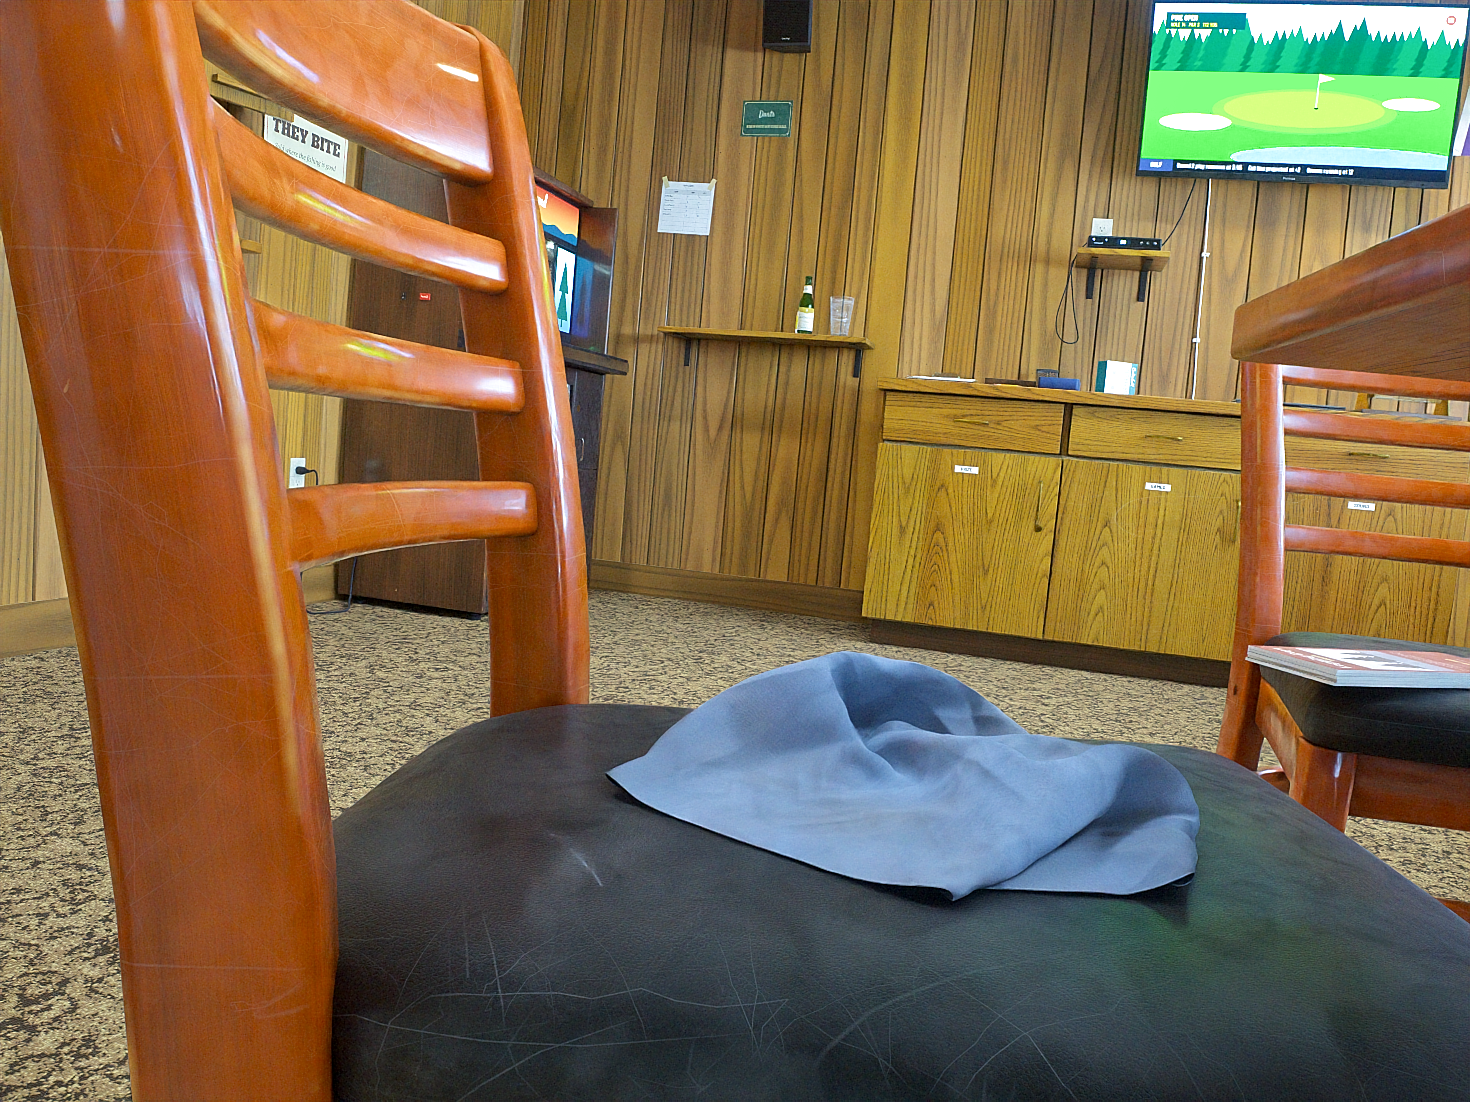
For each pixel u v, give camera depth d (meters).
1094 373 3.903
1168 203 3.793
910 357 4.082
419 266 0.545
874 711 0.554
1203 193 3.759
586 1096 0.280
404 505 0.496
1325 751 0.858
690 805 0.424
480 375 0.577
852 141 4.086
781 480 4.250
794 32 3.922
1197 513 3.374
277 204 0.420
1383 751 0.836
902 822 0.410
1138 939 0.334
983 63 3.934
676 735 0.480
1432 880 1.782
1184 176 3.658
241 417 0.260
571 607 0.615
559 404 0.621
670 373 4.347
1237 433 3.326
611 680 2.814
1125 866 0.385
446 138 0.577
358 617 3.379
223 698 0.266
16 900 1.279
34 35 0.240
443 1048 0.286
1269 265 3.715
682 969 0.303
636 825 0.400
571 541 0.618
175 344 0.254
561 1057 0.282
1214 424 3.343
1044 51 3.872
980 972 0.308
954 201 3.998
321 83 0.480
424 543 0.520
